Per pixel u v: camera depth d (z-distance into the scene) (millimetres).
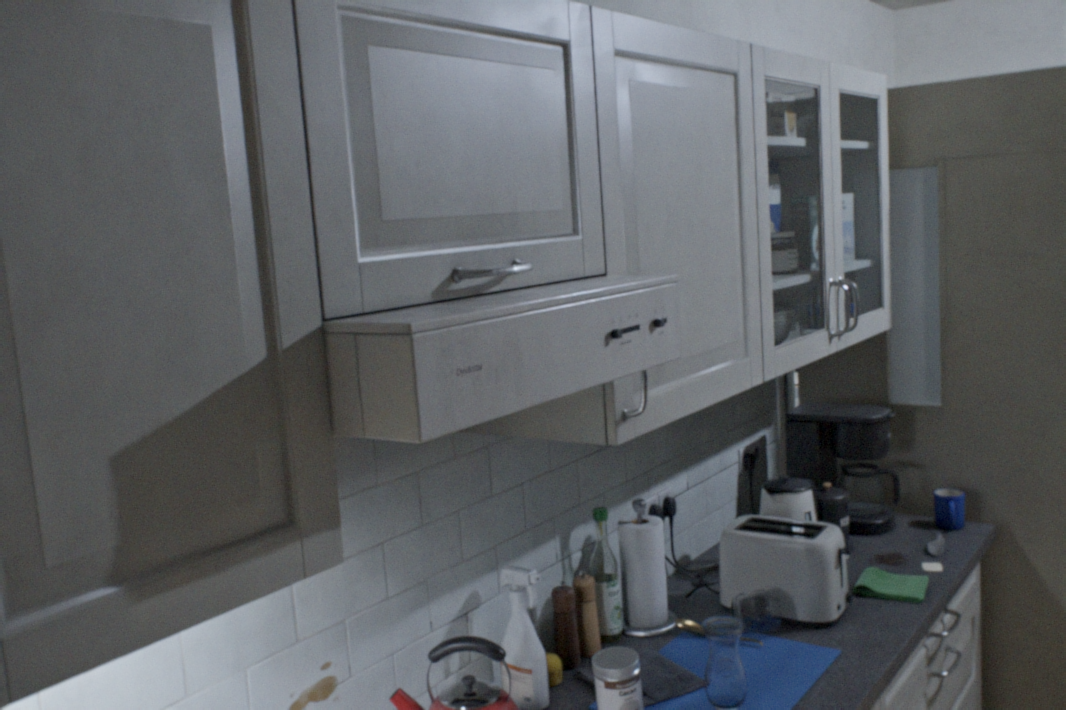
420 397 1065
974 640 2757
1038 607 2785
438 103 1272
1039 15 3632
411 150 1234
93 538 909
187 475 987
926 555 2554
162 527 966
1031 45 3661
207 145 997
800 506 2448
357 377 1108
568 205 1523
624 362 1402
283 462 1091
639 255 1689
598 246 1582
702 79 1870
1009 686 2864
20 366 852
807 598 2160
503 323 1178
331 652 1617
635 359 1427
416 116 1240
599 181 1580
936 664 2427
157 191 954
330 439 1136
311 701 1583
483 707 1558
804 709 1827
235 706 1467
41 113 862
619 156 1628
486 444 1928
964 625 2650
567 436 1696
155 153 951
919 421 2912
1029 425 2730
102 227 909
